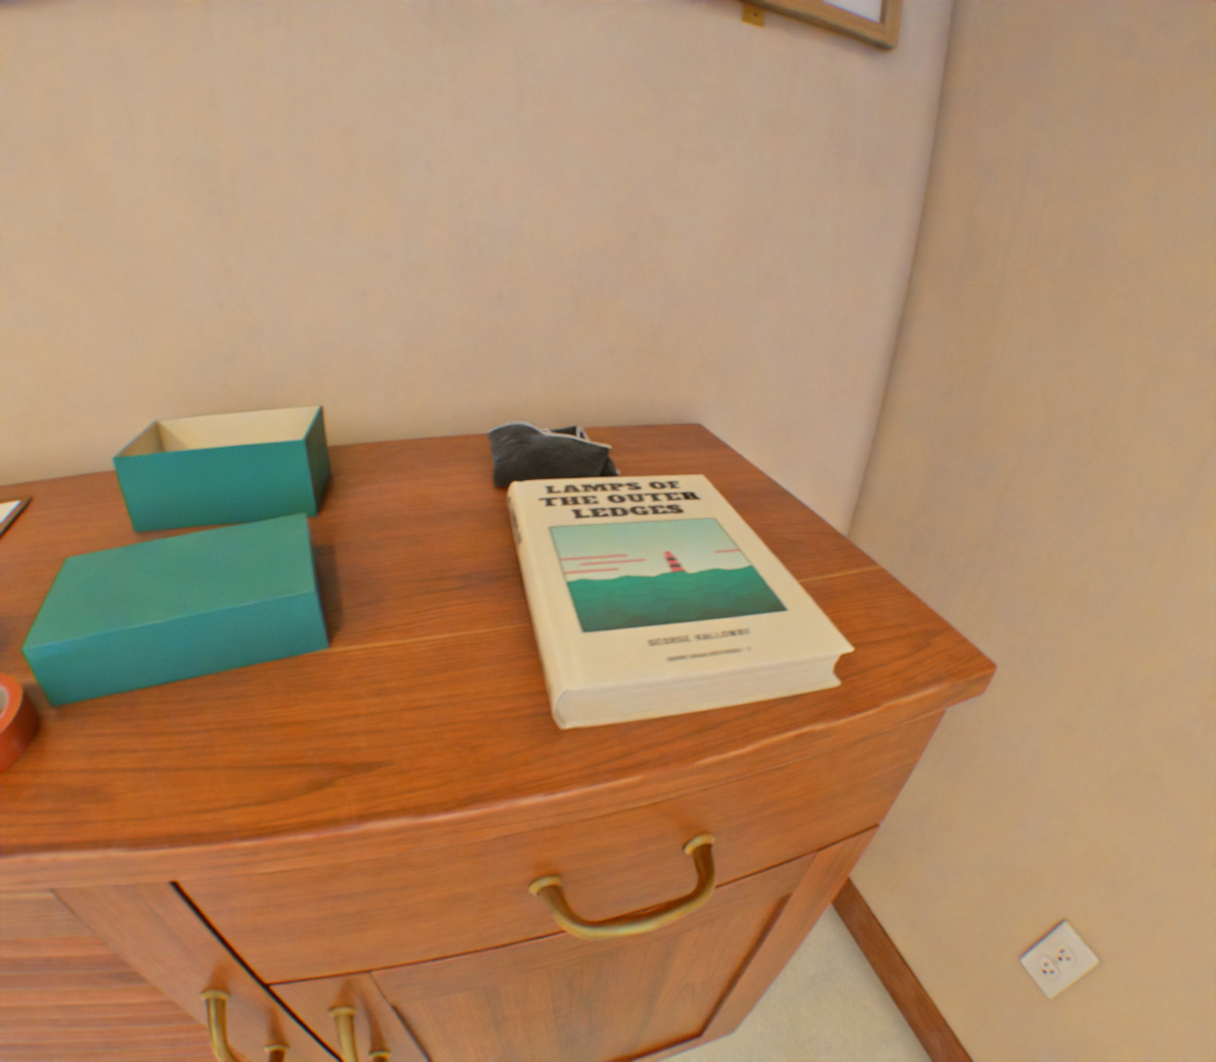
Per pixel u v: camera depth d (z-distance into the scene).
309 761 0.257
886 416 0.835
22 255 0.402
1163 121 0.379
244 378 0.548
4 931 0.212
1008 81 0.522
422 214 0.531
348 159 0.481
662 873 0.362
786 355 0.748
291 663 0.313
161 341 0.498
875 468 0.872
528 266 0.593
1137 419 0.479
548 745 0.283
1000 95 0.537
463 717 0.294
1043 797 0.612
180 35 0.367
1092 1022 0.505
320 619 0.316
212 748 0.253
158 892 0.232
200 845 0.209
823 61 0.560
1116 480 0.511
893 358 0.803
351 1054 0.324
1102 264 0.482
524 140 0.525
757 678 0.314
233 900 0.250
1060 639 0.592
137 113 0.387
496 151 0.522
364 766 0.259
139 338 0.488
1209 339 0.395
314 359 0.566
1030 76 0.494
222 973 0.283
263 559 0.328
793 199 0.641
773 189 0.628
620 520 0.430
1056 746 0.597
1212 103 0.332
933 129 0.640
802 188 0.637
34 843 0.187
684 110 0.553
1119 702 0.519
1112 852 0.515
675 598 0.350
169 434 0.469
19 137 0.351
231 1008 0.308
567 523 0.420
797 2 0.497
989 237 0.609
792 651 0.313
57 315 0.443
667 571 0.375
